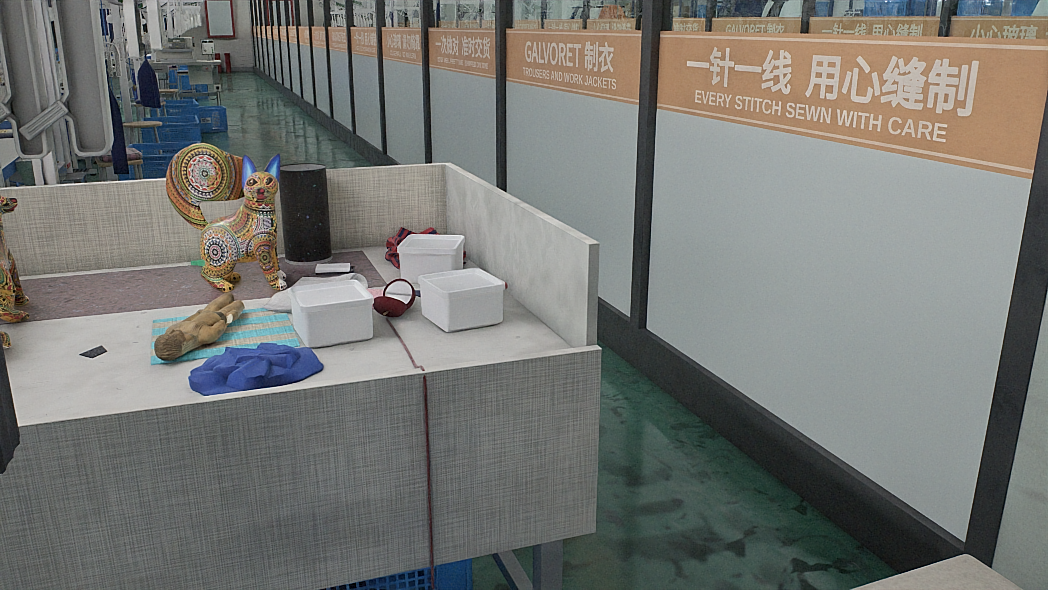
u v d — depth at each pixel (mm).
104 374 1250
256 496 1178
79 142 558
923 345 1879
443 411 1240
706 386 2711
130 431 1092
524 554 2058
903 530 1953
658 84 2851
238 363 1229
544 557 1429
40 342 1375
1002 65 1614
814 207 2176
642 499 2299
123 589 1150
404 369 1273
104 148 557
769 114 2308
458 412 1249
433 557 1306
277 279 1648
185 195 1619
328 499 1217
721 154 2546
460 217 1903
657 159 2913
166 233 1813
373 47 7351
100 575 1133
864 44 1949
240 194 1638
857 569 1999
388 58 6820
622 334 3248
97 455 1086
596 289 1290
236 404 1130
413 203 1981
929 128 1798
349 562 1258
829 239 2135
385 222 1971
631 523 2188
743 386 2565
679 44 2700
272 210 1630
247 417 1141
